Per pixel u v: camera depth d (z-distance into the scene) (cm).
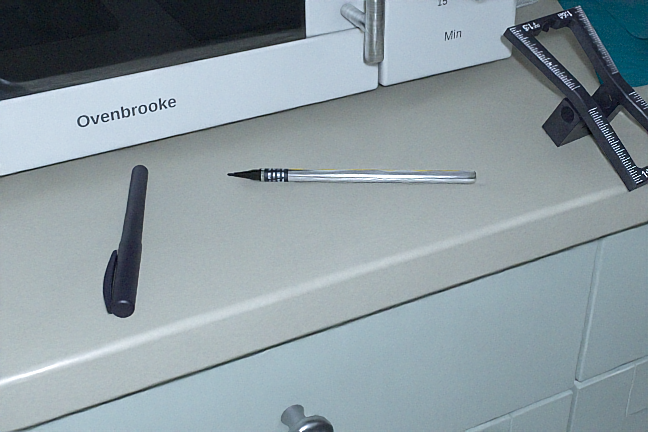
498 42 69.9
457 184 58.8
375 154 62.1
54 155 58.2
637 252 66.8
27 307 49.0
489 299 62.0
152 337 47.3
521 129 64.8
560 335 67.4
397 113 67.0
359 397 60.8
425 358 61.9
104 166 61.2
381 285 52.8
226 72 60.8
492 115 66.6
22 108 55.9
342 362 58.5
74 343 46.6
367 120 66.2
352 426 61.8
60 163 61.6
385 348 59.7
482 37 69.0
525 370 67.5
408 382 62.3
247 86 62.0
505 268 57.1
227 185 59.0
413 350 61.0
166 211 56.6
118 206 57.1
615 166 58.4
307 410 59.1
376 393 61.3
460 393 65.3
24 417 46.0
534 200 57.2
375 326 58.3
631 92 61.3
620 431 77.4
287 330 51.2
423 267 53.6
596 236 59.4
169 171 60.5
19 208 57.0
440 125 65.4
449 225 55.0
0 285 50.6
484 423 68.9
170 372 48.8
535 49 60.9
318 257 52.5
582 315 67.4
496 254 55.9
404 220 55.5
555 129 62.2
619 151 58.2
